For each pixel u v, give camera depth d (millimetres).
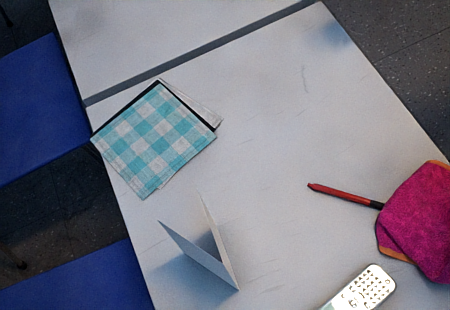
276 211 734
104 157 829
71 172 1708
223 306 680
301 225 718
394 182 726
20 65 1354
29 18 2121
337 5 1878
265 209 739
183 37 931
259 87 848
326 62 850
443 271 622
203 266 712
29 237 1612
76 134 1204
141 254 736
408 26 1777
